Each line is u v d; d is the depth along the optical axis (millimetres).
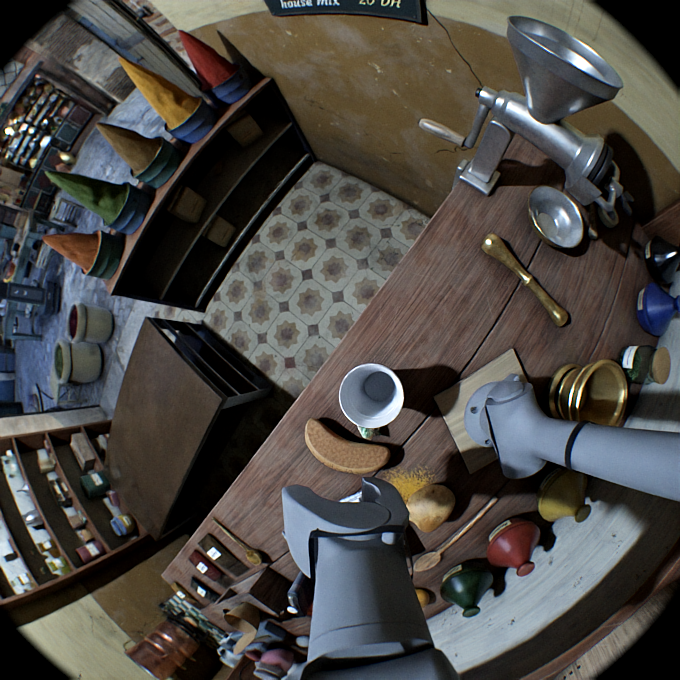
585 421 163
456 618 313
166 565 1115
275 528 470
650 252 252
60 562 491
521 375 368
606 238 325
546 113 158
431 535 396
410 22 272
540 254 372
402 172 1004
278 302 1403
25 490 616
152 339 1073
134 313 1715
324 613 90
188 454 1000
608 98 70
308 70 619
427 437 412
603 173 154
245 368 1401
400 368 429
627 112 119
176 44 565
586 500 288
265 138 1058
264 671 317
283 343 1386
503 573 336
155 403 1057
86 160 2556
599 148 140
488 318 396
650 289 247
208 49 492
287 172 1326
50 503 774
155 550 1162
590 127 234
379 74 512
